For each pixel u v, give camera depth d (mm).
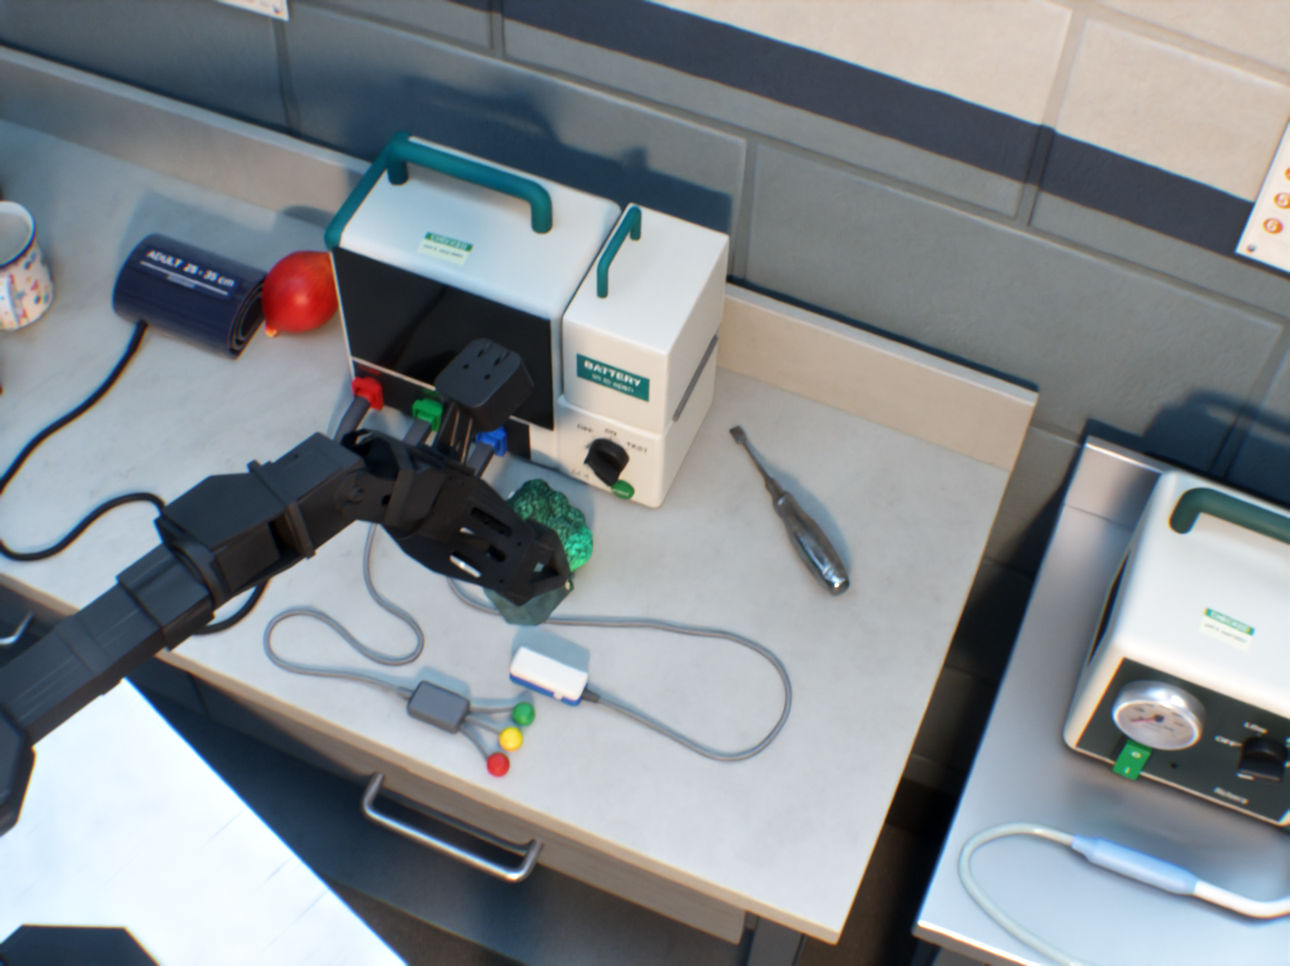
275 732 1487
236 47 1523
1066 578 1455
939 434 1512
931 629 1424
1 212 1535
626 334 1300
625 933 1825
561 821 1323
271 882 1286
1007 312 1396
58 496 1467
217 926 1264
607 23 1320
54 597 1413
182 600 932
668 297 1321
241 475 988
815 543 1432
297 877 1289
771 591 1439
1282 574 1246
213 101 1601
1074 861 1314
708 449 1516
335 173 1566
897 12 1198
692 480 1497
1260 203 1185
